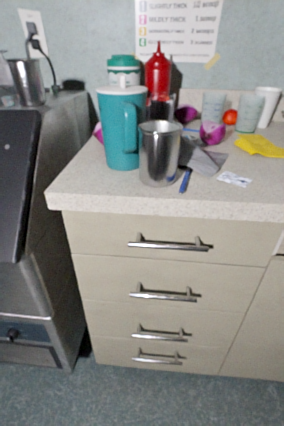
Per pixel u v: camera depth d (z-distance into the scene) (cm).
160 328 75.3
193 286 62.2
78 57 83.7
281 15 73.5
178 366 89.5
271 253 53.1
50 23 78.8
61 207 46.0
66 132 71.1
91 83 88.3
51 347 77.6
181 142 56.5
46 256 62.8
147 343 81.5
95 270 62.0
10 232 50.7
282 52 77.9
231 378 100.5
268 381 99.6
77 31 79.3
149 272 60.6
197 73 83.5
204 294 63.6
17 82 59.2
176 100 87.2
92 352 108.9
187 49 79.3
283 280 57.8
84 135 87.4
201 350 80.9
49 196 44.7
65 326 79.6
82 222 52.9
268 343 74.9
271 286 59.4
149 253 56.7
